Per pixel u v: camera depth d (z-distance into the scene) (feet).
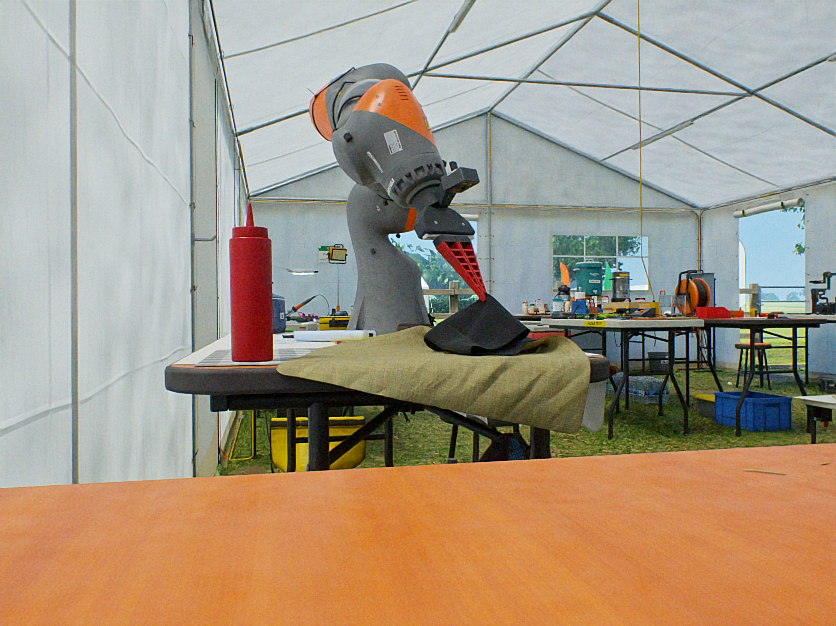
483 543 0.657
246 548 0.648
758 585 0.553
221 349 4.105
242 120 17.285
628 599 0.528
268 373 2.756
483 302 3.471
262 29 12.111
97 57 3.690
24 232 2.565
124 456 4.298
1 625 0.492
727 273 29.507
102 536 0.686
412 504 0.791
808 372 25.085
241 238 2.972
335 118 4.461
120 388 4.186
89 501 0.814
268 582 0.566
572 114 26.889
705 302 16.248
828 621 0.488
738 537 0.669
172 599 0.534
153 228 5.403
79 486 0.885
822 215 24.380
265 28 12.115
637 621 0.491
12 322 2.442
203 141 9.589
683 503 0.787
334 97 4.495
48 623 0.494
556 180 30.025
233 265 2.992
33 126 2.672
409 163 3.550
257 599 0.533
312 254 27.783
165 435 5.946
